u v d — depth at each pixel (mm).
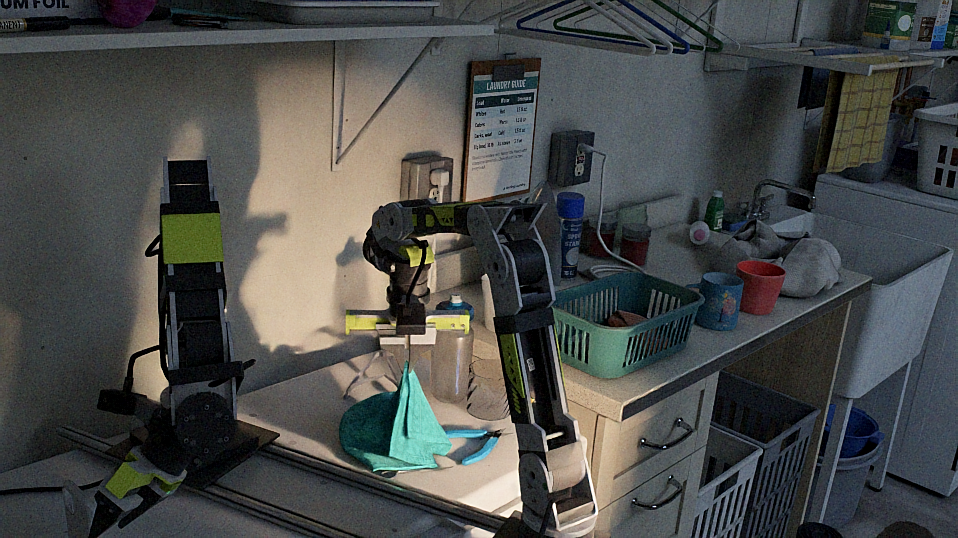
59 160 1404
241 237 1685
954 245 2883
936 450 3043
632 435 1744
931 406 3029
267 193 1700
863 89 2568
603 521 1741
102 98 1426
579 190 2389
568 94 2249
